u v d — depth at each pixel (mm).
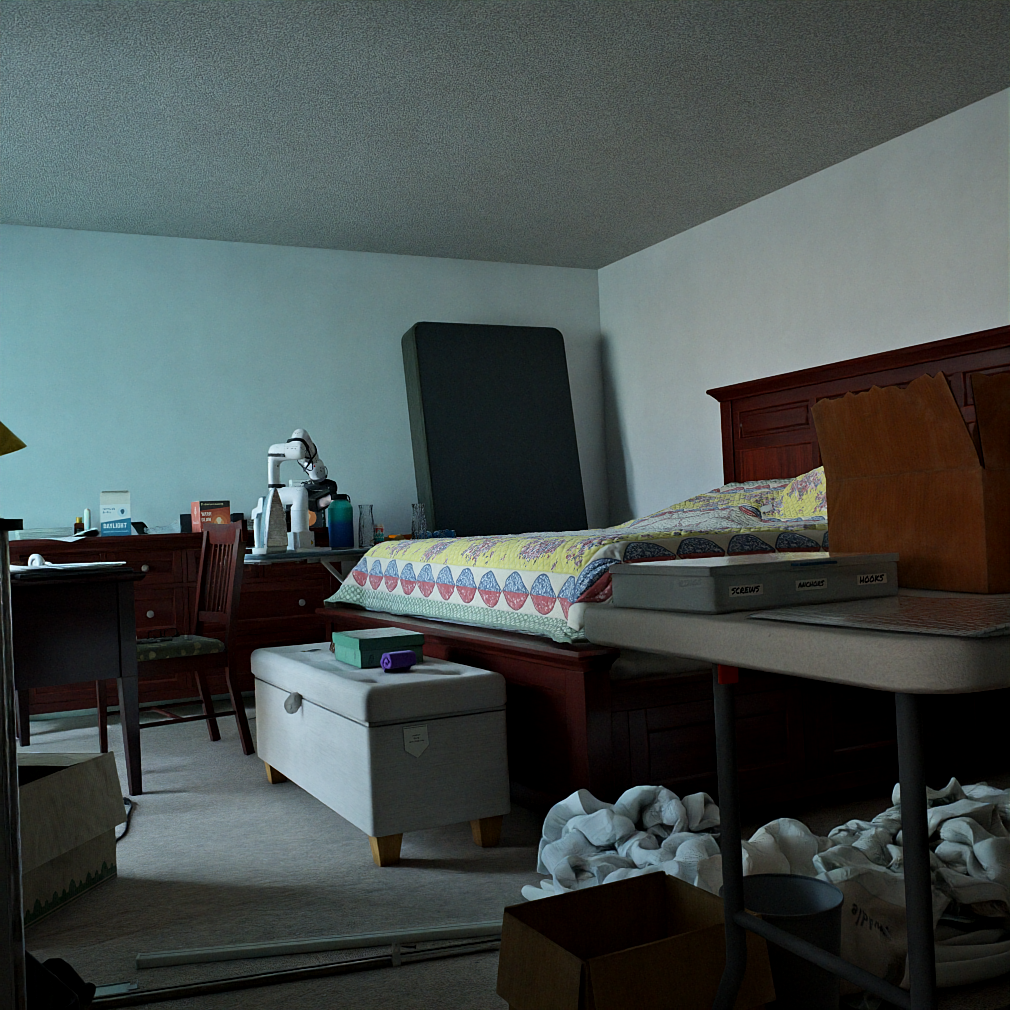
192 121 4090
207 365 5695
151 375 5565
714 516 4367
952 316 4395
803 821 2951
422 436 5931
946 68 3917
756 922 1271
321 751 3043
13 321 5280
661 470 6264
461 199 5219
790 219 5226
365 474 6069
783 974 1638
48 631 3459
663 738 2753
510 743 3046
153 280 5586
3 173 4563
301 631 5402
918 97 4183
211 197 5012
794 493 4334
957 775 3374
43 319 5342
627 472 6586
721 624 1110
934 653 880
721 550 2954
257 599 5316
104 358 5464
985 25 3579
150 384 5561
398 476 6158
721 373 5740
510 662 3011
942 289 4435
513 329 6300
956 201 4358
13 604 3395
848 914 1853
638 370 6441
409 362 6065
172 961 2149
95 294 5455
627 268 6509
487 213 5473
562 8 3325
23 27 3288
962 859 2084
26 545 4813
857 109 4280
